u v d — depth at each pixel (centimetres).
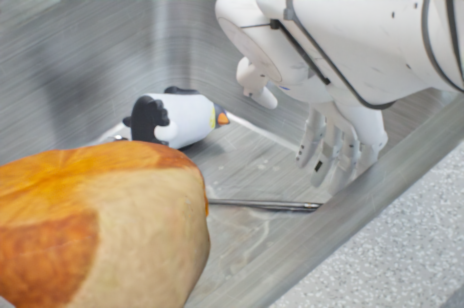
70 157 102.8
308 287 83.4
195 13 125.4
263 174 120.5
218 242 112.4
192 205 94.3
